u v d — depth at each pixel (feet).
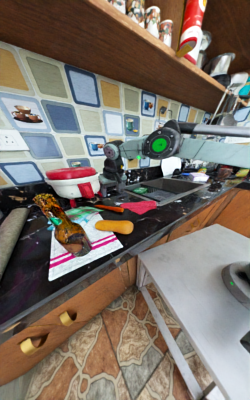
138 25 1.068
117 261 0.884
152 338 1.678
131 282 2.087
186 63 1.532
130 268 1.496
